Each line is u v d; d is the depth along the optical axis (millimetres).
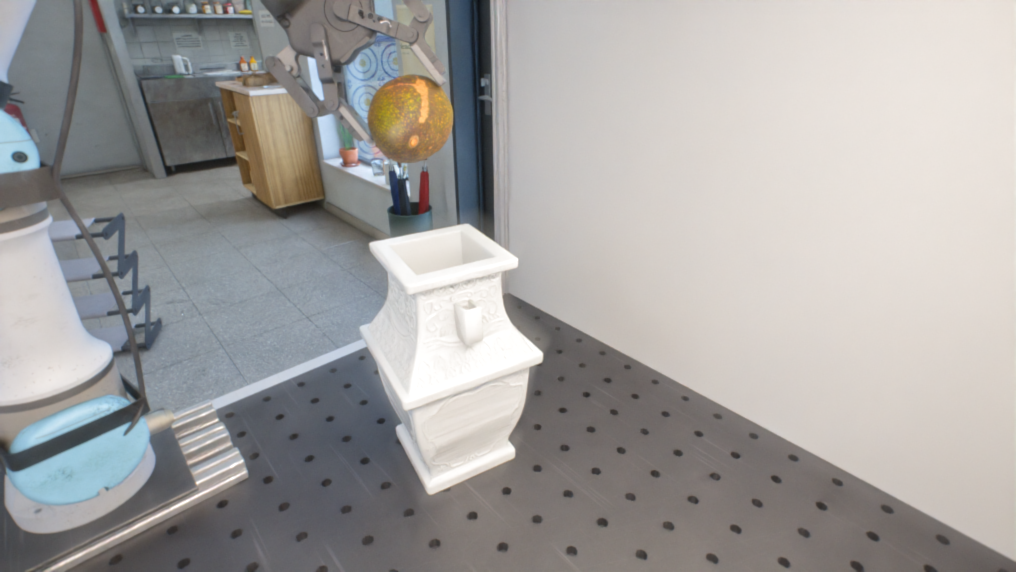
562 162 844
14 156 341
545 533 565
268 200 3898
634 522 577
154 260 3280
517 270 1022
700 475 636
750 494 610
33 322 386
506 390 591
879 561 534
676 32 635
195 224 3862
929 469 569
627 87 710
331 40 430
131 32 5049
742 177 628
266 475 639
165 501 562
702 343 744
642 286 796
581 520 579
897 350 557
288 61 441
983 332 496
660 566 530
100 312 2255
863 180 533
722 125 627
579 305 917
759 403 704
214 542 557
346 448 679
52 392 396
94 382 422
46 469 400
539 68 820
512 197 966
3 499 565
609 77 727
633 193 756
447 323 536
